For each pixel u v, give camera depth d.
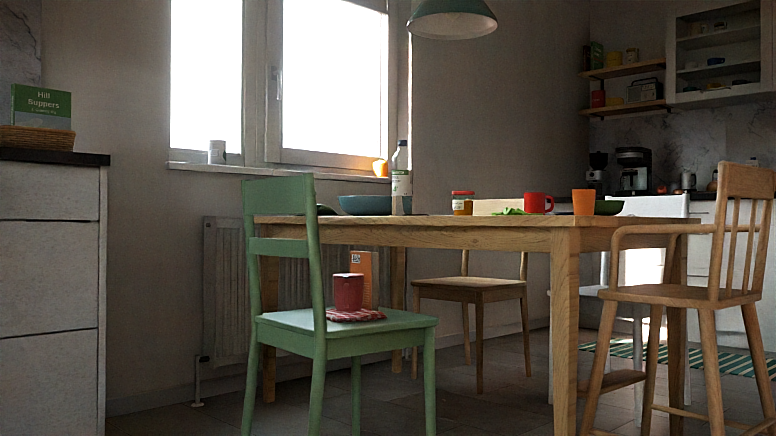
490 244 1.793
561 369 1.617
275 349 2.561
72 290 1.688
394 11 3.521
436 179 3.645
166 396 2.489
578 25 4.807
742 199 3.620
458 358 3.391
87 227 1.716
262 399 2.589
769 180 1.681
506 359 3.373
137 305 2.419
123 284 2.382
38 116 1.984
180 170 2.545
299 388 2.764
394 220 1.991
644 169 4.366
